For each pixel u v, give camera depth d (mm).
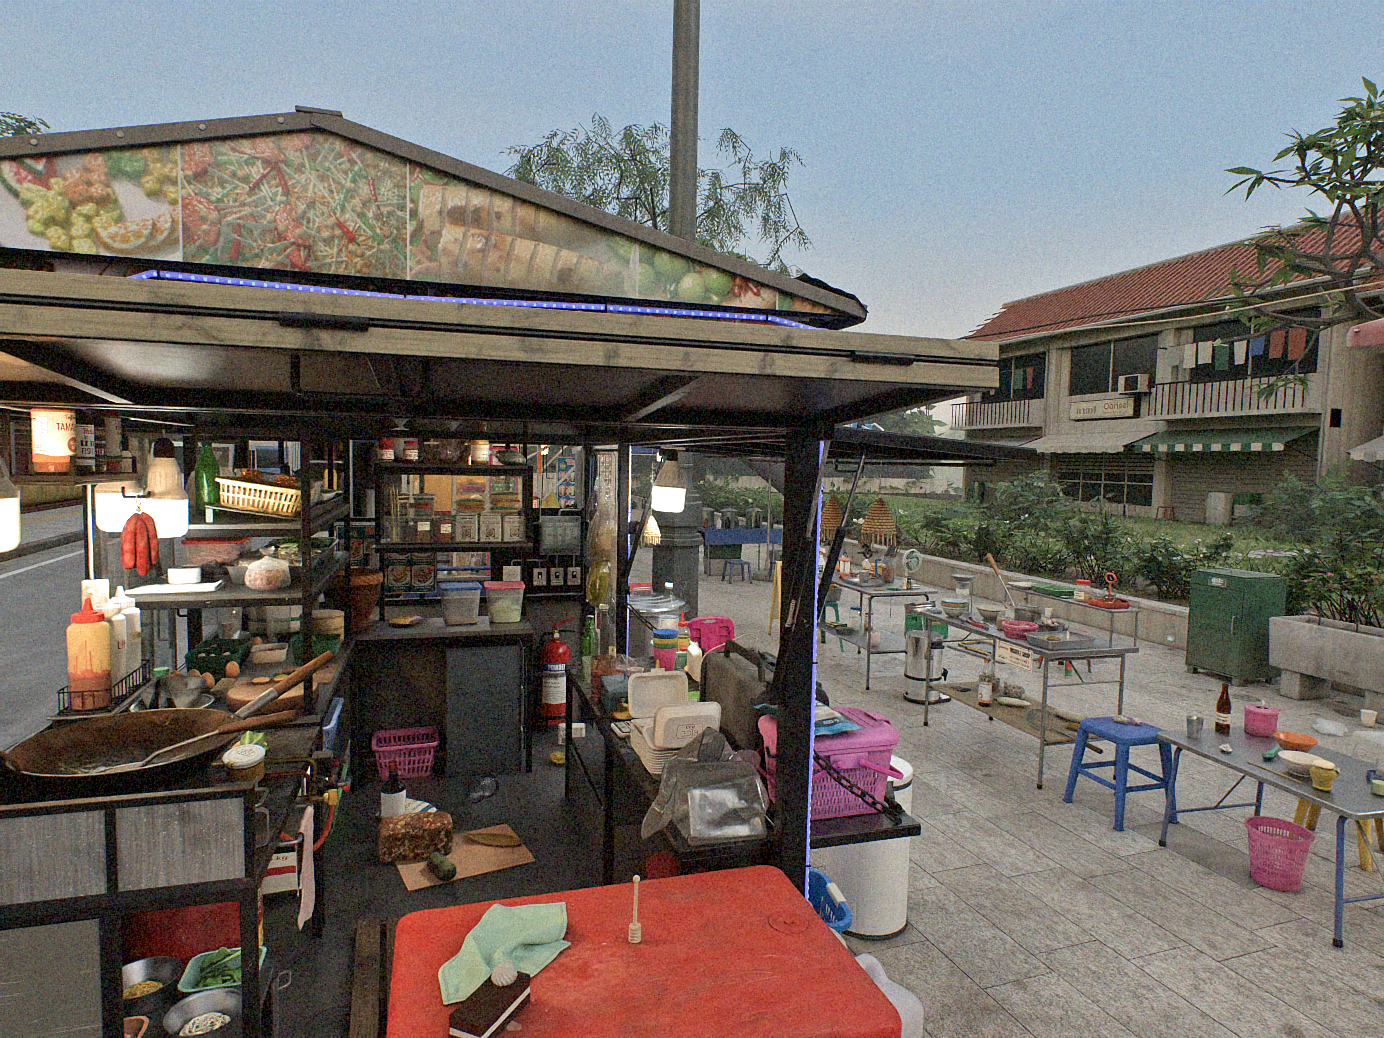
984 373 1100
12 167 1217
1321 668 6028
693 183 5318
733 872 1589
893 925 2985
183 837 1423
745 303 1568
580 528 4119
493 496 3468
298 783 1919
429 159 1374
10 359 909
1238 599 6575
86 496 2054
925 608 5972
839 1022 1169
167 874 1420
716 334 989
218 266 1312
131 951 1912
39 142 1217
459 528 3439
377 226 1369
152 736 1813
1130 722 4158
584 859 2778
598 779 2885
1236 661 6592
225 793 1432
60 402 1223
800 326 1625
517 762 3543
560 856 2795
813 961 1310
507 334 928
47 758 1652
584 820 2933
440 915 1418
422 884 2584
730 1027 1153
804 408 1483
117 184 1258
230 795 1434
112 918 1400
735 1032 1143
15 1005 1372
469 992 1210
